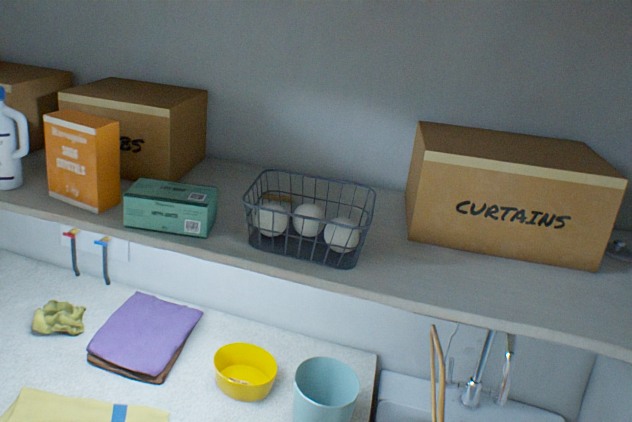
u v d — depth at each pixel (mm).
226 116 1281
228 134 1293
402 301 772
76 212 976
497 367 1229
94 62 1366
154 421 1073
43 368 1197
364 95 1148
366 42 1113
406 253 904
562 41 985
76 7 1336
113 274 1566
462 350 1248
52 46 1397
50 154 1001
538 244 878
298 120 1218
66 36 1372
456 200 900
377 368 1345
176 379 1202
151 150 1093
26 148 1014
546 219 862
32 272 1585
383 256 889
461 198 896
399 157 1162
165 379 1199
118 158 990
